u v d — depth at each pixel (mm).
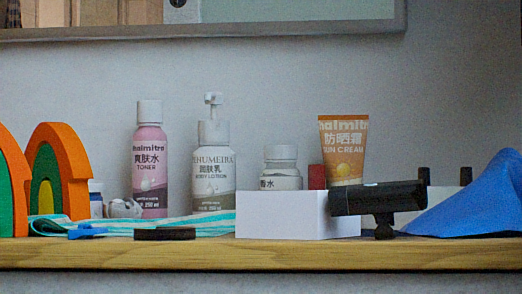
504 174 1452
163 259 1360
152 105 1780
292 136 1826
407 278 1341
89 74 1869
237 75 1838
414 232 1457
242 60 1837
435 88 1799
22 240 1400
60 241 1380
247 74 1836
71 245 1374
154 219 1636
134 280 1381
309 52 1824
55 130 1707
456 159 1793
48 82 1877
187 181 1846
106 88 1865
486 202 1433
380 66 1810
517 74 1783
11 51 1886
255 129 1834
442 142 1796
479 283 1330
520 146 1781
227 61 1840
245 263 1348
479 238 1373
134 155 1782
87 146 1868
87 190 1709
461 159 1792
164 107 1852
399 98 1806
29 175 1490
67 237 1466
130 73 1860
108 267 1369
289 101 1827
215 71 1843
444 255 1319
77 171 1690
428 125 1799
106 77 1865
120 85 1862
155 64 1855
